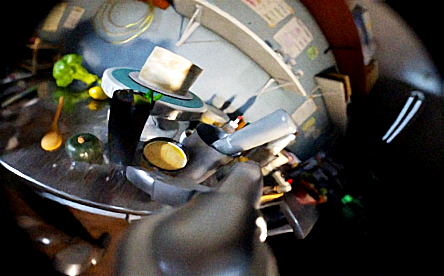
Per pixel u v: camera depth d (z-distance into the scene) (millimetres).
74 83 198
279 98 713
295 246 969
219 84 575
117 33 231
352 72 465
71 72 138
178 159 172
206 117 524
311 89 693
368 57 286
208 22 276
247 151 480
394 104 416
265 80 600
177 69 203
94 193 106
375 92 577
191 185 91
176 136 382
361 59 303
